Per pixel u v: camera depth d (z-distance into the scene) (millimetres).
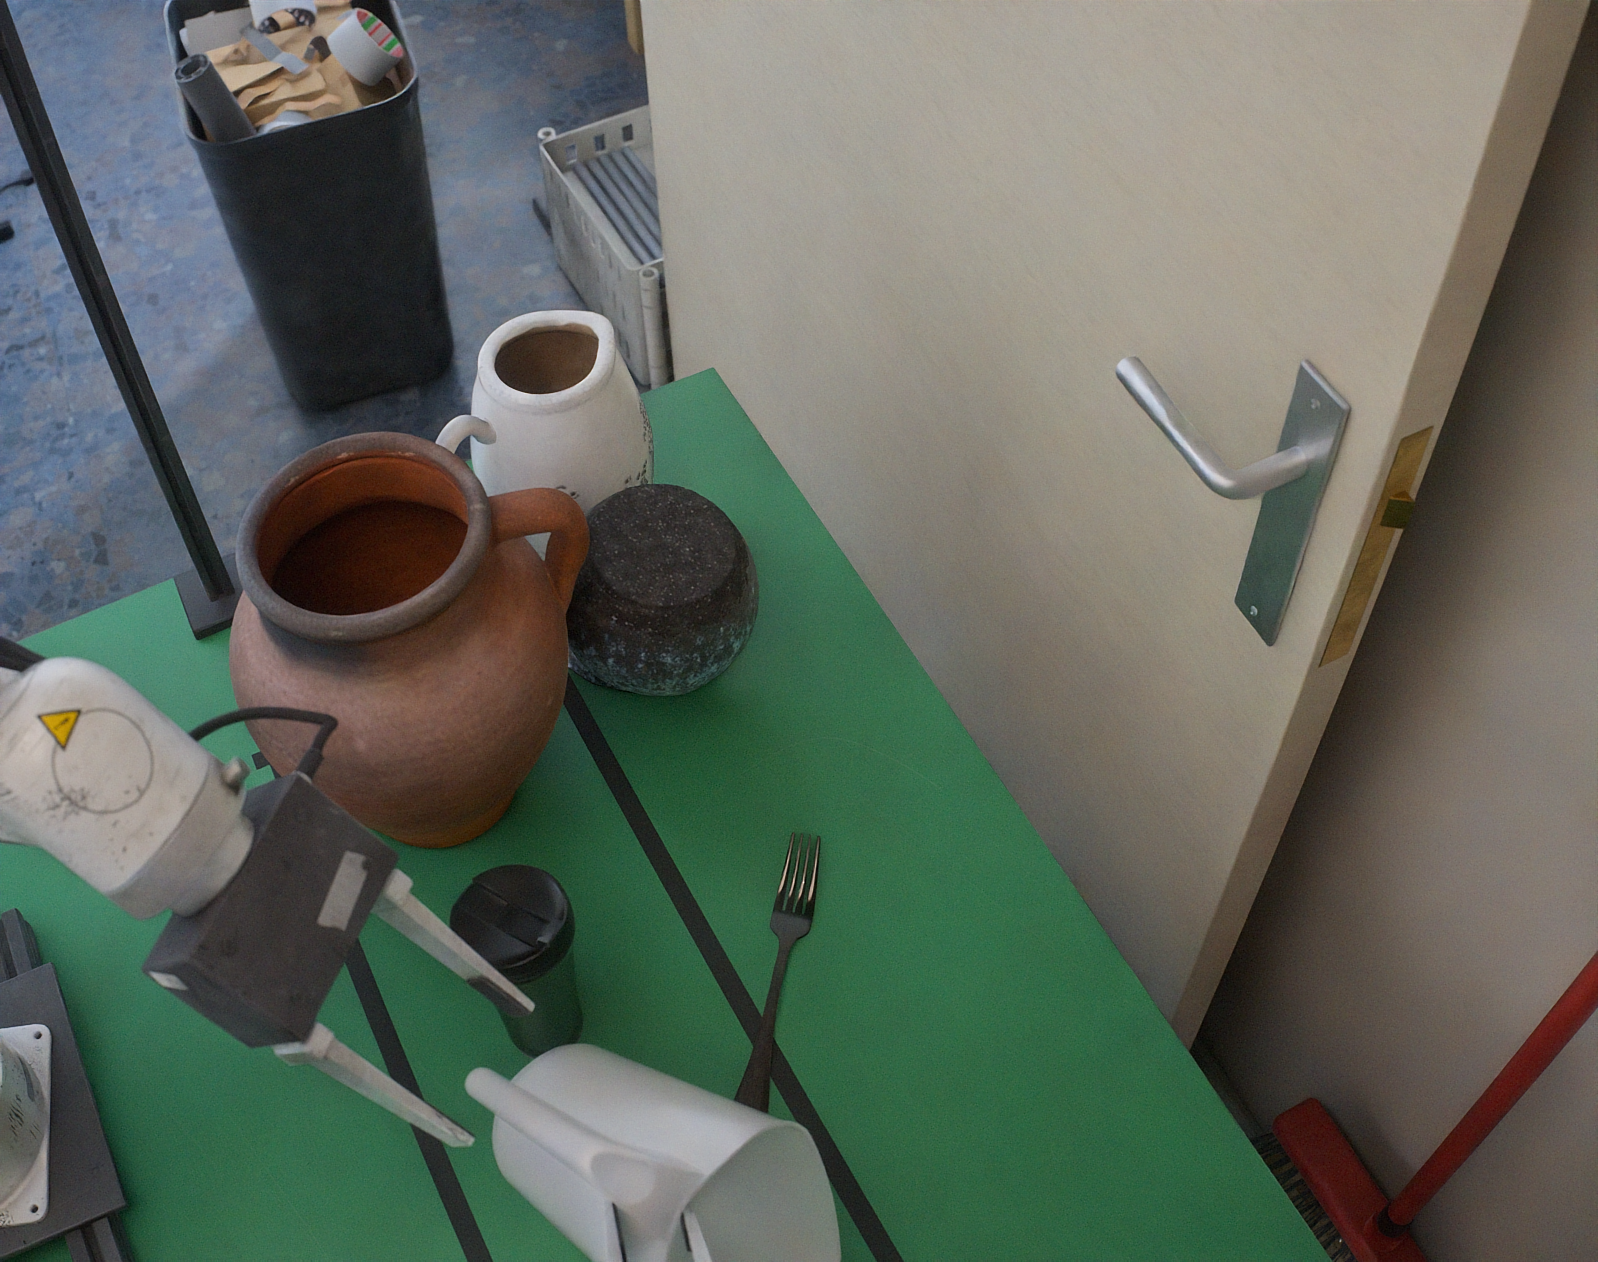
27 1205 960
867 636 1259
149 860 707
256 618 1002
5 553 2240
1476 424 1010
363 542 1126
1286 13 813
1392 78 761
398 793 1005
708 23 1567
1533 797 1088
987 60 1112
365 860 784
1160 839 1324
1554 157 864
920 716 1217
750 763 1195
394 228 2164
